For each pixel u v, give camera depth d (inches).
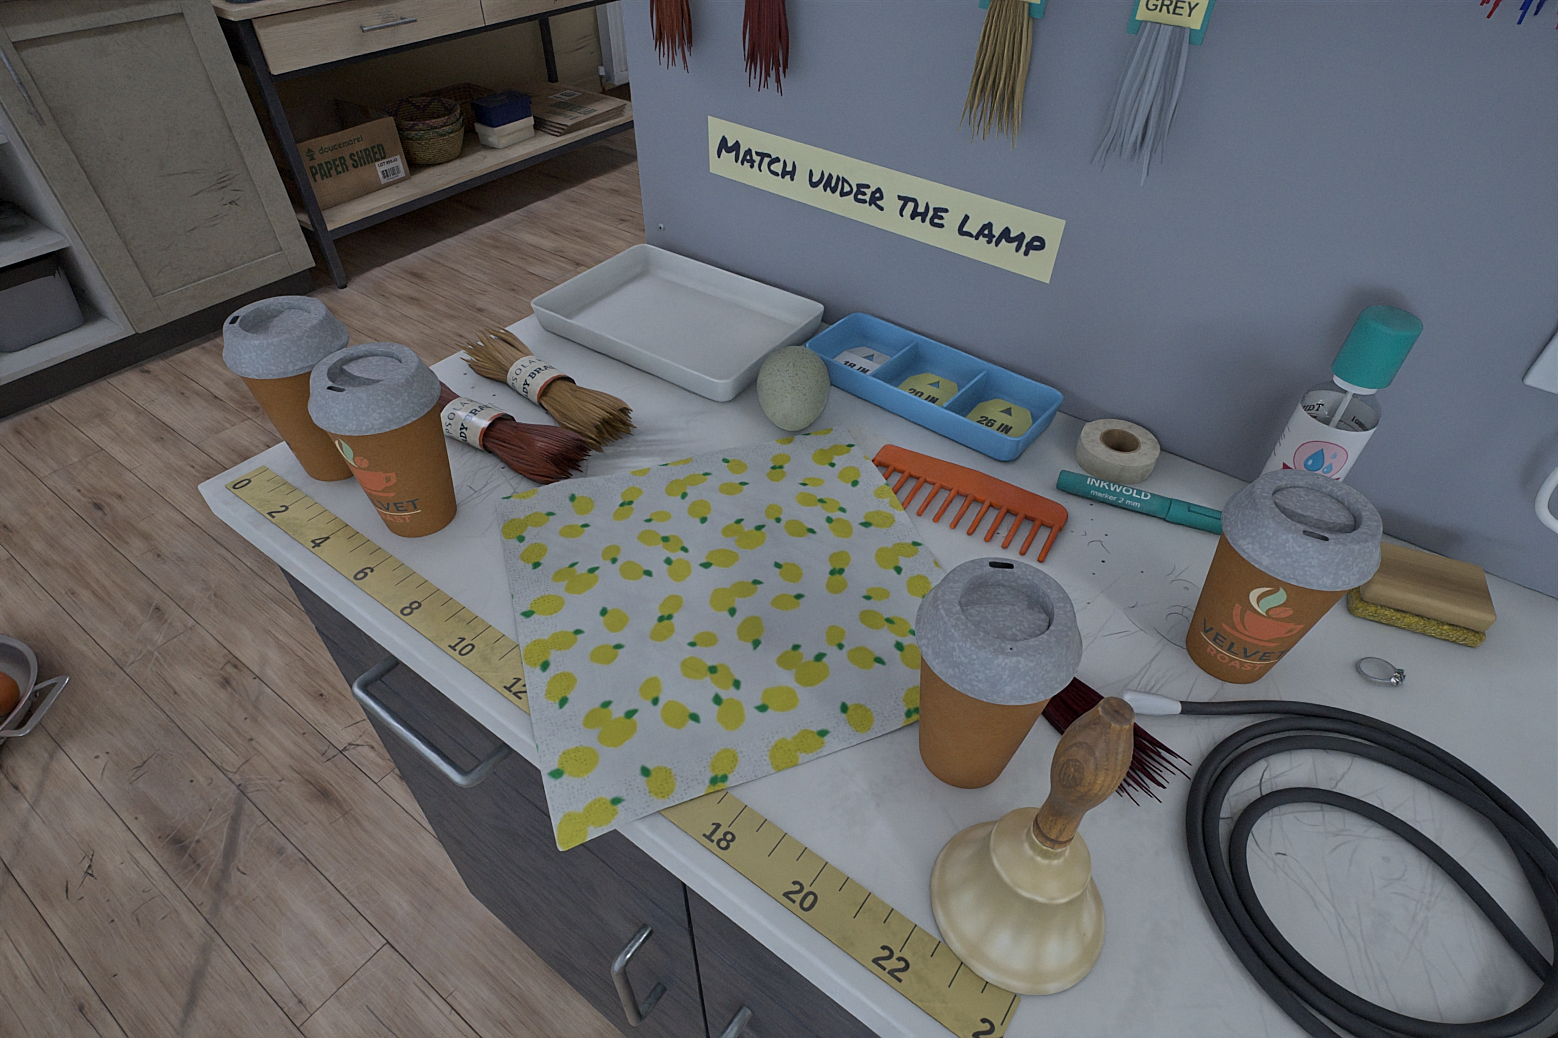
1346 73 18.41
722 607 20.84
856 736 18.38
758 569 21.82
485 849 34.18
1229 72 19.67
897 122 25.29
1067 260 24.53
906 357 28.52
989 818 17.07
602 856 23.16
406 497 21.51
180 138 81.23
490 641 20.08
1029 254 25.10
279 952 46.09
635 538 22.57
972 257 26.28
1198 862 16.17
